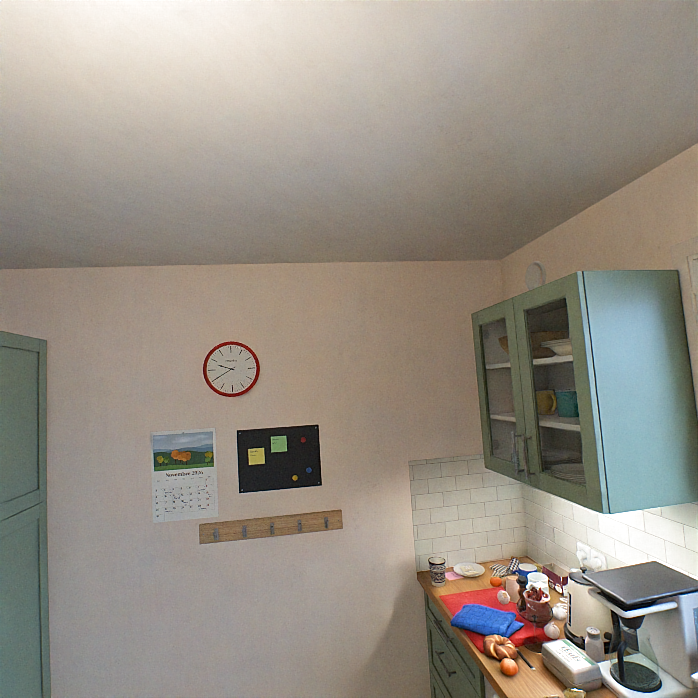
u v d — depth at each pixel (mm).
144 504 1886
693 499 1167
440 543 2063
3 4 628
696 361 1199
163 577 1866
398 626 1997
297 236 1734
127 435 1905
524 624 1527
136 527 1871
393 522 2045
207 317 2013
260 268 2076
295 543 1966
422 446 2105
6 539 1535
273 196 1358
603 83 900
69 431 1870
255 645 1893
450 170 1256
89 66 768
